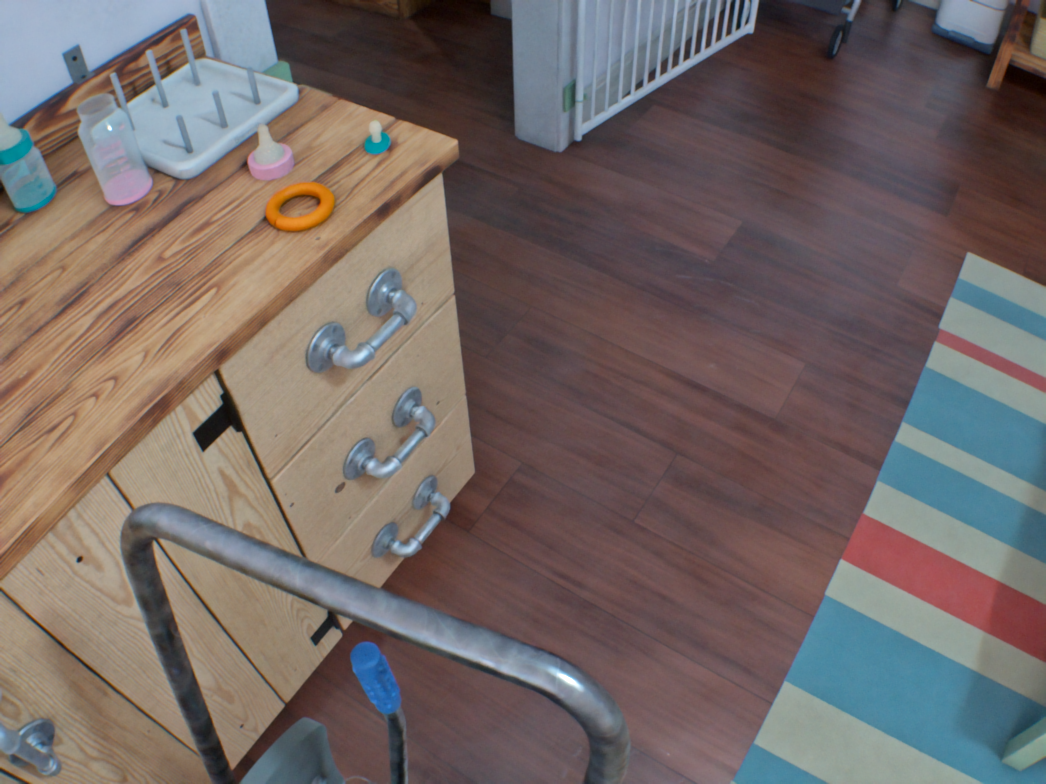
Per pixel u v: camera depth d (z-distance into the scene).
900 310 1.961
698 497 1.634
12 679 0.729
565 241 2.105
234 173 0.965
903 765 1.289
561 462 1.687
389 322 0.995
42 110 0.960
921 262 2.073
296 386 0.967
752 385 1.812
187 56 1.050
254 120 1.000
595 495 1.638
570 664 0.401
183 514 0.447
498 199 2.213
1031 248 2.124
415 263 1.077
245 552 0.432
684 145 2.377
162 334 0.796
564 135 2.319
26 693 0.754
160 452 0.807
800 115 2.497
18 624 0.713
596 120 2.315
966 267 2.061
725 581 1.519
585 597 1.502
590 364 1.849
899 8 3.051
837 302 1.975
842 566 1.531
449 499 1.521
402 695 1.384
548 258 2.065
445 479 1.466
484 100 2.528
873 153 2.378
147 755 0.995
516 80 2.248
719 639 1.448
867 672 1.397
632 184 2.256
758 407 1.774
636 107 2.504
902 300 1.983
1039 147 2.450
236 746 1.202
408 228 1.026
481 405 1.777
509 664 0.397
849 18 2.608
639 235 2.121
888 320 1.939
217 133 1.006
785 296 1.986
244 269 0.853
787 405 1.777
